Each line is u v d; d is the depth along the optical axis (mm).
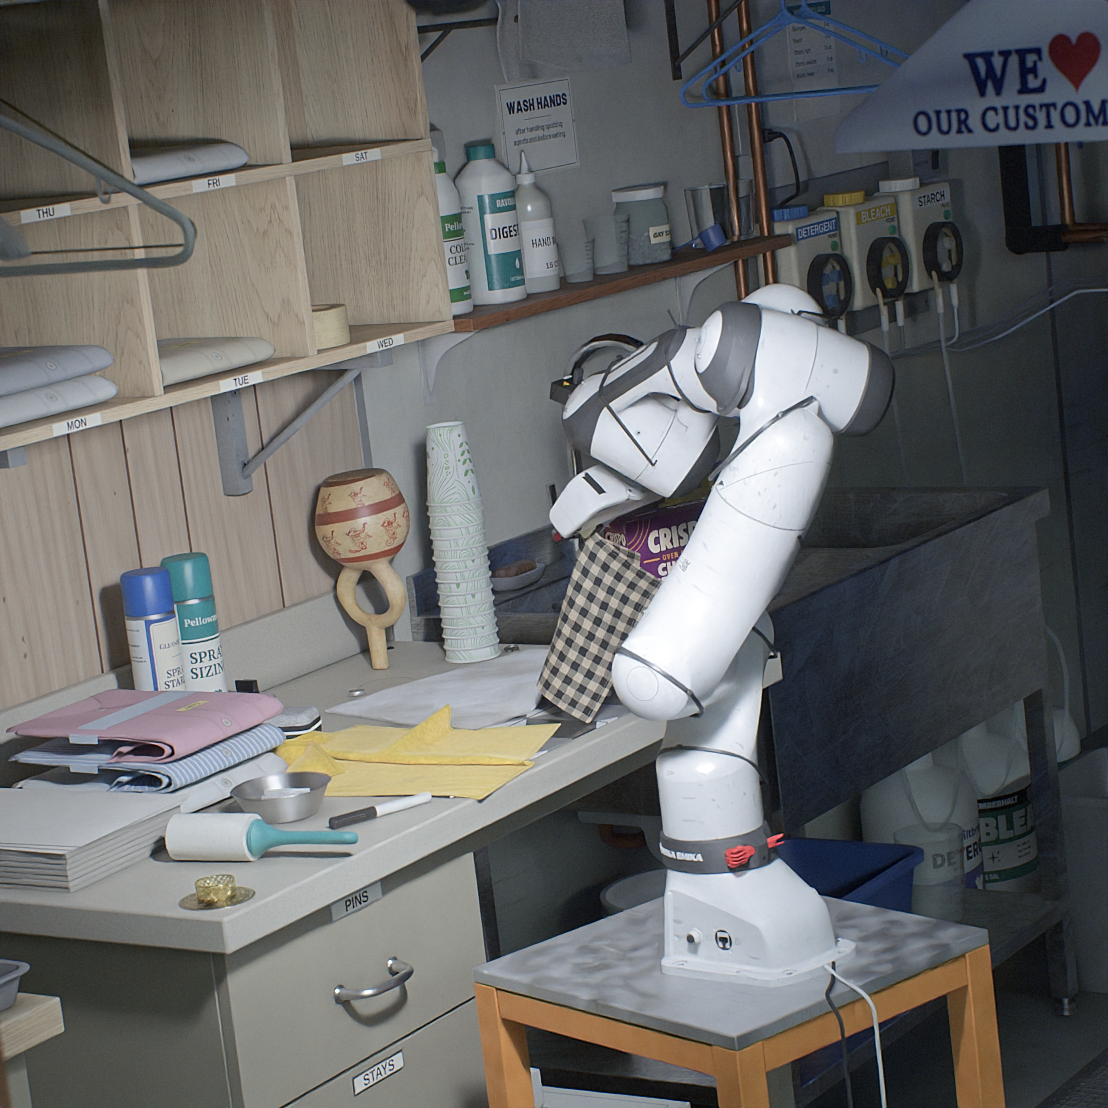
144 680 3994
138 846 3528
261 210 3903
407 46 4087
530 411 4912
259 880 3390
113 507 4118
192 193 3725
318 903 3390
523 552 4868
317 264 4249
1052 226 6068
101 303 3689
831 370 3258
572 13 4450
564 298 4687
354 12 4123
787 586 4824
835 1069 4573
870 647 4620
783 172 5560
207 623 4068
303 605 4409
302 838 3432
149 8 3933
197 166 3769
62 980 3458
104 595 4105
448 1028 3648
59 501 4034
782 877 3346
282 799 3594
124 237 3646
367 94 4140
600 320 5076
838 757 4542
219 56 3887
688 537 4132
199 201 3956
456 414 4749
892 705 4678
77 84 3635
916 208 5765
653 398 3653
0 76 3699
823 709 4505
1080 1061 5030
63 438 4039
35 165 3699
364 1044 3517
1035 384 6416
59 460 4033
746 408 3256
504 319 4559
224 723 3740
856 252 5584
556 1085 4700
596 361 5067
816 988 3254
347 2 4125
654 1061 4670
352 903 3493
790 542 3254
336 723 4091
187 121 3939
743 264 5372
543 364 4941
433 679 4270
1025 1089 4936
